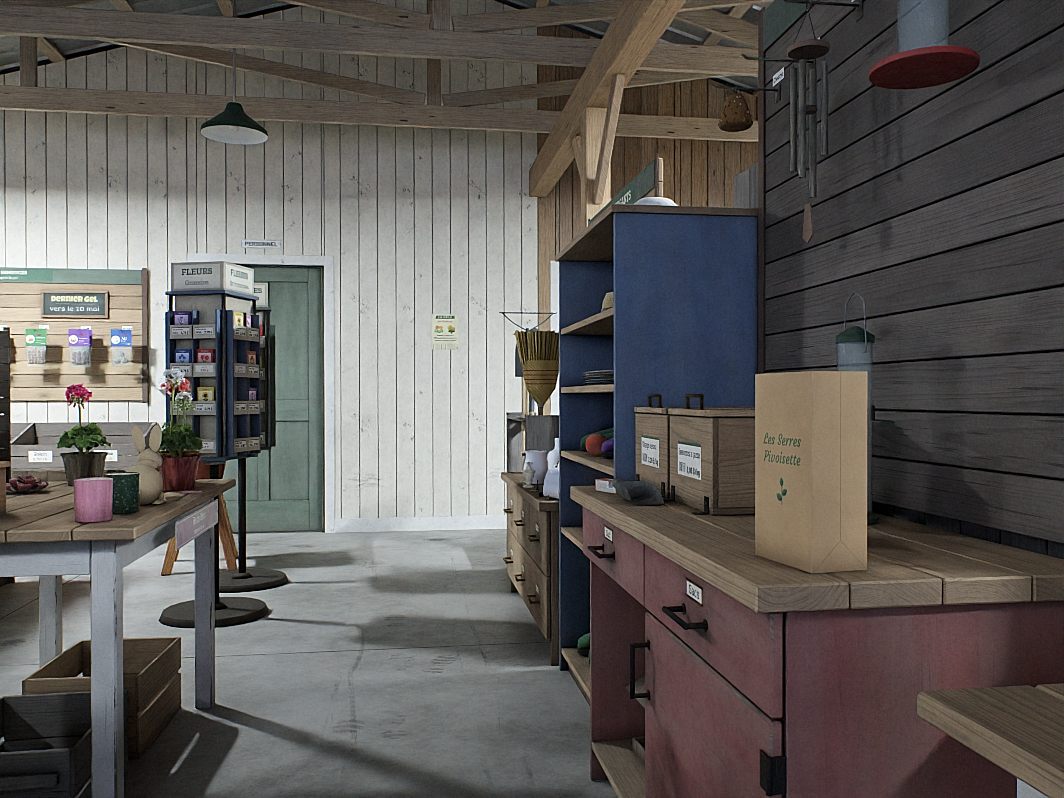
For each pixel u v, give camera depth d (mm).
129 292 6437
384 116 5716
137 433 2352
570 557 3320
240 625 3984
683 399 2470
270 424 4820
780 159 2314
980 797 1199
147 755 2541
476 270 6832
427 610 4257
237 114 5020
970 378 1540
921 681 1184
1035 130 1380
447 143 6791
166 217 6490
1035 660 1209
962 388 1563
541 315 6910
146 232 6470
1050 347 1350
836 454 1212
